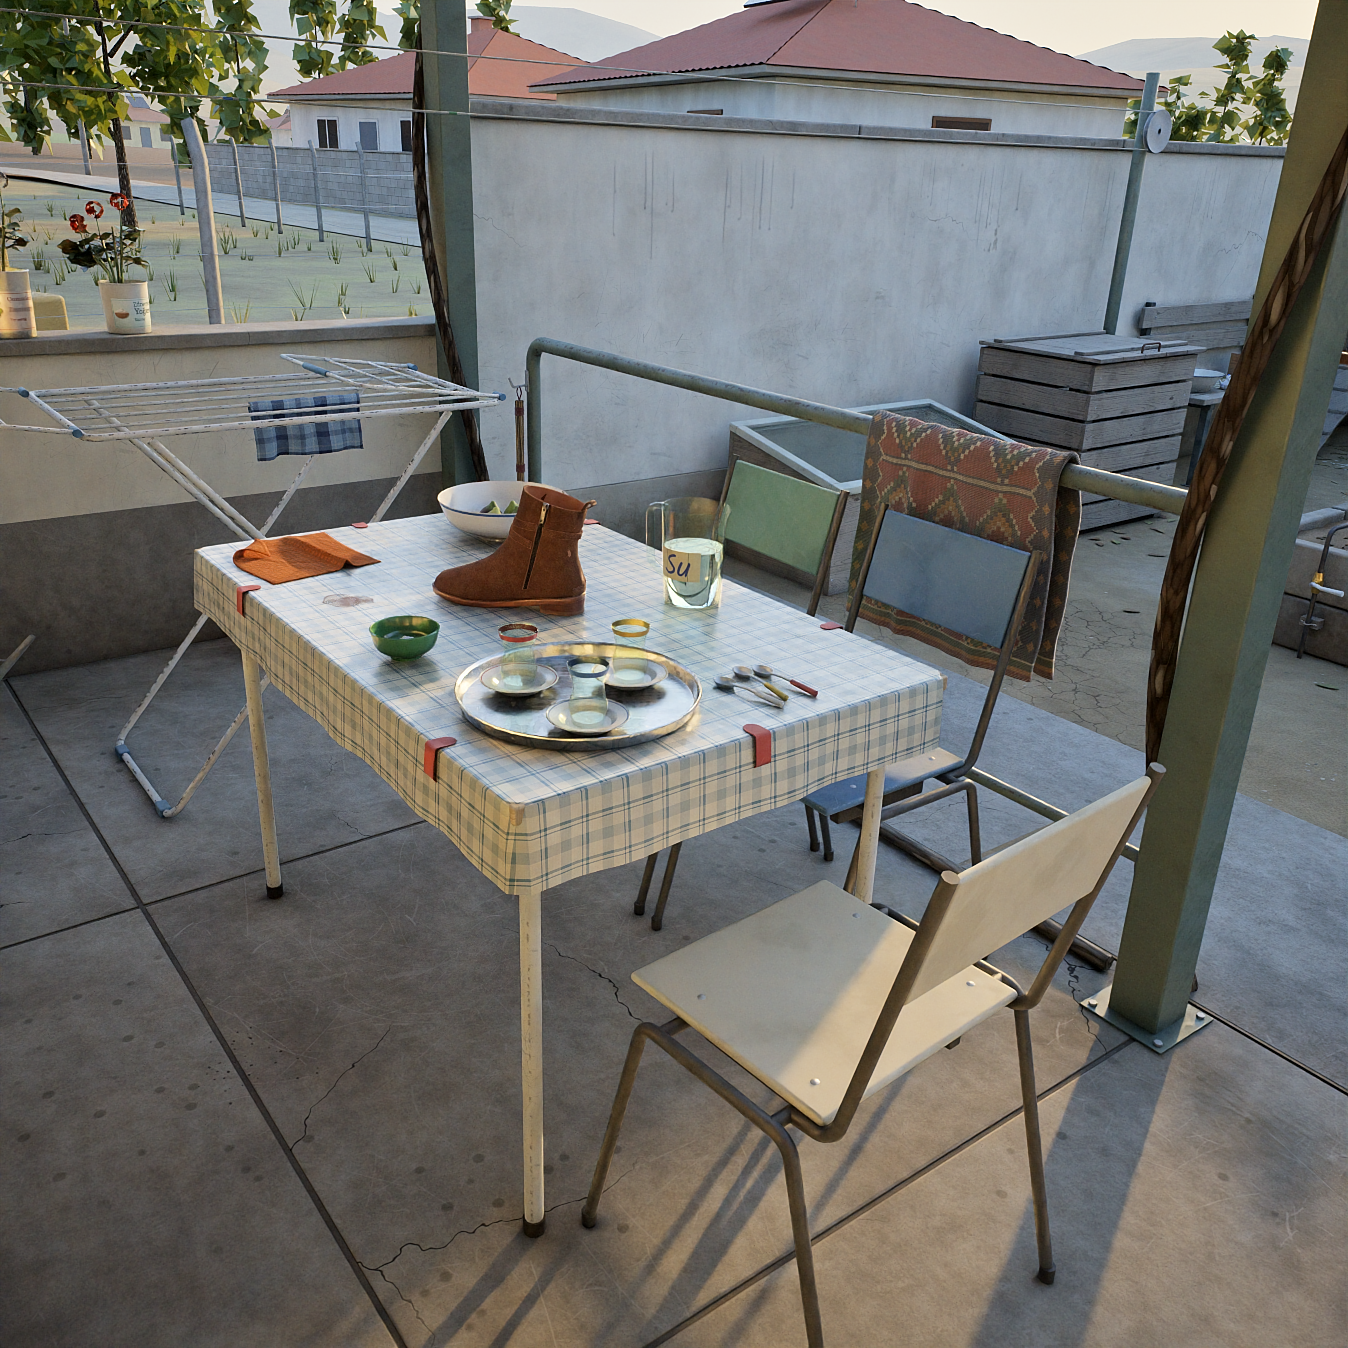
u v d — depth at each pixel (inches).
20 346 129.29
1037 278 223.61
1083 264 230.11
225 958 92.96
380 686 68.17
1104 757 129.74
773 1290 67.14
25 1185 72.45
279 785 118.31
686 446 187.52
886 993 62.88
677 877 105.28
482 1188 73.07
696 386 116.44
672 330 178.99
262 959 92.96
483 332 161.05
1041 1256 67.92
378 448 157.50
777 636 77.48
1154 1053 86.31
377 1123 77.68
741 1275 67.98
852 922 68.68
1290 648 162.06
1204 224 248.67
